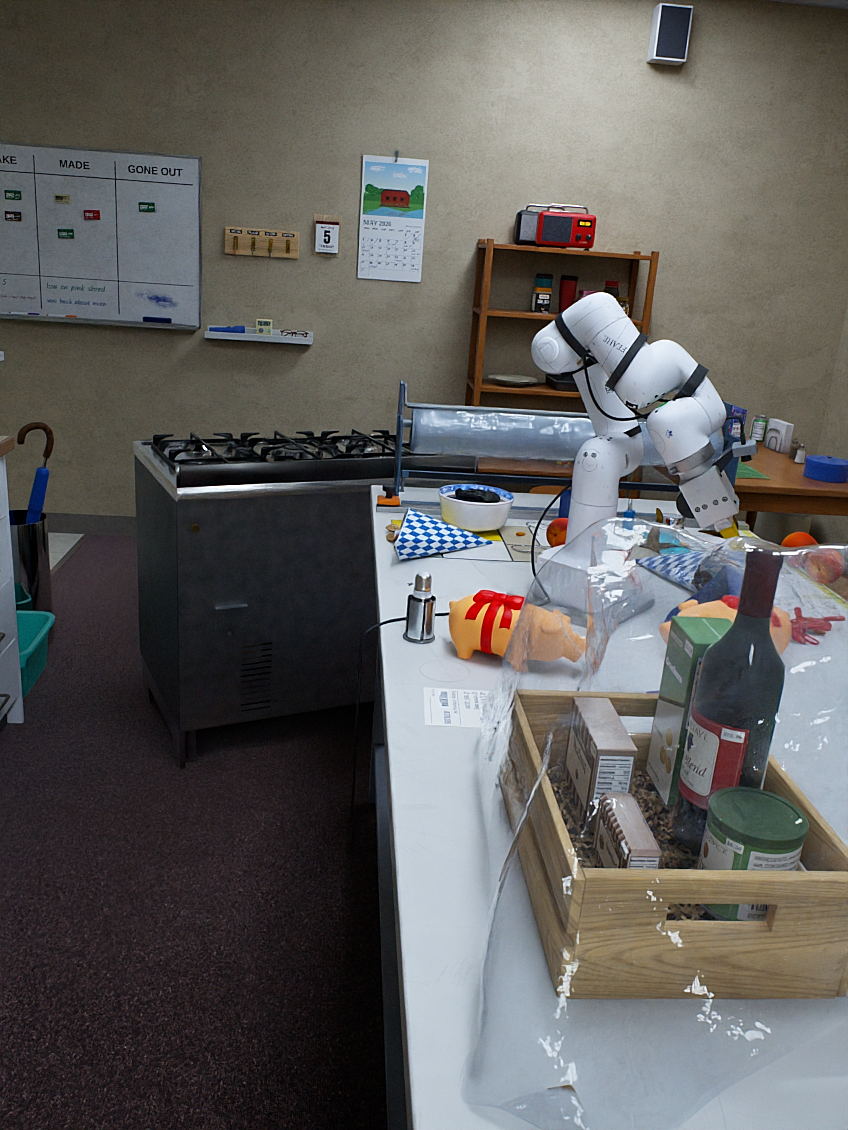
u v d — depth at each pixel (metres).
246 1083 1.713
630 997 0.768
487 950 0.812
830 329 4.655
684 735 0.944
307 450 2.805
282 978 1.966
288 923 2.127
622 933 0.746
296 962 2.013
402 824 0.983
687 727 0.941
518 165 4.311
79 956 1.982
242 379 4.538
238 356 4.501
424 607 1.430
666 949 0.755
